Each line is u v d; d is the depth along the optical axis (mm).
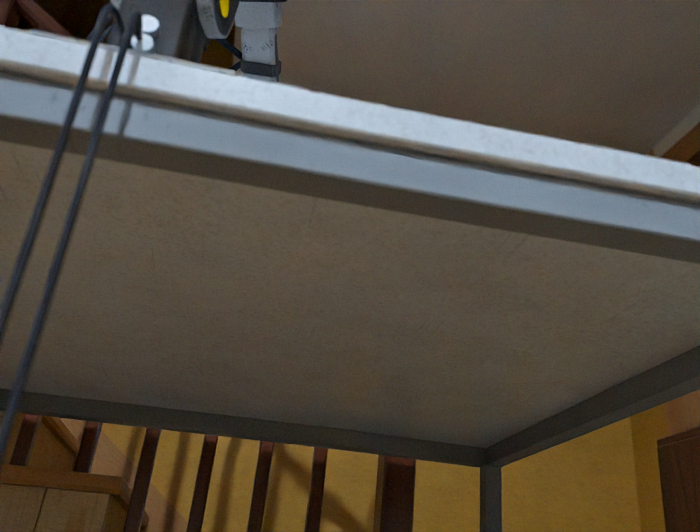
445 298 776
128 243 713
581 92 2748
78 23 4672
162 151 489
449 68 2682
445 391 1119
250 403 1300
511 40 2527
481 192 519
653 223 540
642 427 2762
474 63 2647
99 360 1114
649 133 2946
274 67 927
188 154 490
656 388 909
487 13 2422
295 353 1003
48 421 1783
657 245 554
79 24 4670
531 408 1167
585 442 2764
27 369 362
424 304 797
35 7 1875
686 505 1798
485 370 1002
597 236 548
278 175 504
